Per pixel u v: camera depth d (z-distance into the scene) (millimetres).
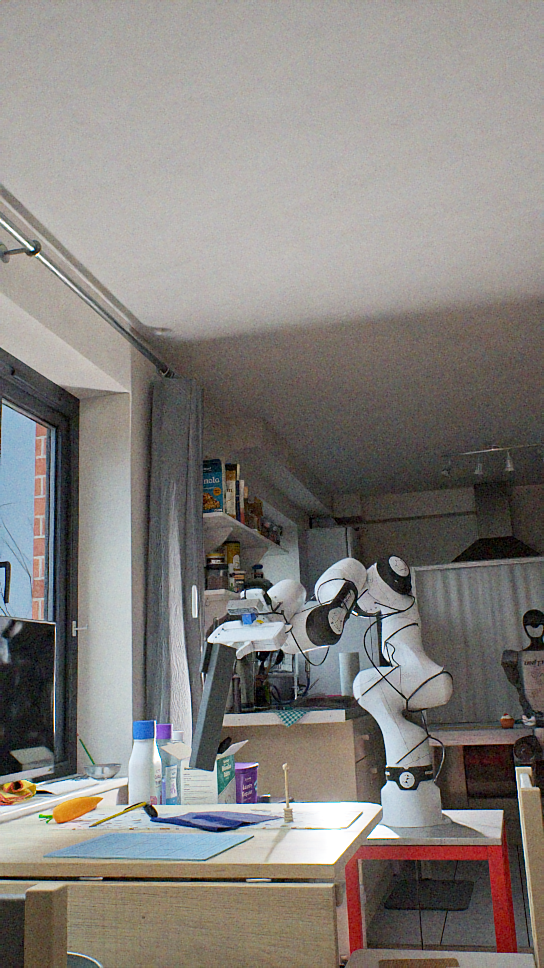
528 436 5012
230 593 3456
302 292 3033
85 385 3072
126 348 3175
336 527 6019
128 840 1578
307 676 4621
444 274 2946
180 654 3020
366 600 2455
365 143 2207
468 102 2068
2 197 2373
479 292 3097
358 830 1592
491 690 5344
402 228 2632
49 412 3007
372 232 2648
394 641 2322
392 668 2257
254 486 4800
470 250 2788
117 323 2846
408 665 2252
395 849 1990
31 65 1881
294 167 2296
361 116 2101
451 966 1735
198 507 3237
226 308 3134
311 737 3600
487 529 6080
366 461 5416
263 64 1910
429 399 4264
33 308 2511
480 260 2858
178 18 1768
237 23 1788
